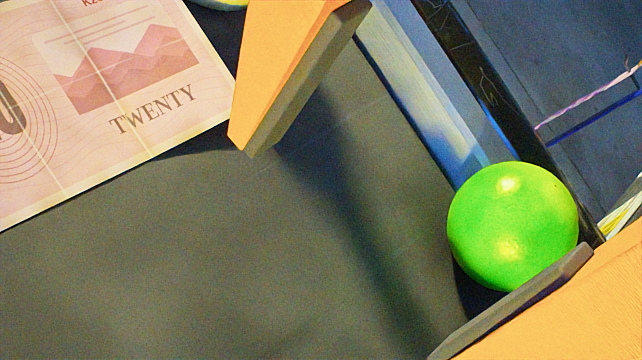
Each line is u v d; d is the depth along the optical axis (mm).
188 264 330
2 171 296
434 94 435
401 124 438
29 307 285
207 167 352
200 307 326
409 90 441
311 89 128
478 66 453
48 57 324
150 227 325
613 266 99
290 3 111
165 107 347
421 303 399
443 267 417
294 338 347
